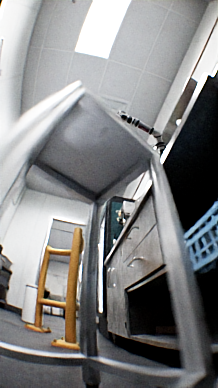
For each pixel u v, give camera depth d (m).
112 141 0.565
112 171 0.649
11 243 2.488
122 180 0.632
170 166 0.740
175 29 1.960
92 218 0.627
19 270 2.162
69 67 2.202
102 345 0.713
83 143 0.557
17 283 1.937
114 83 2.495
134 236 0.913
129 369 0.148
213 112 0.588
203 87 0.523
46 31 1.709
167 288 0.845
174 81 2.489
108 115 0.467
